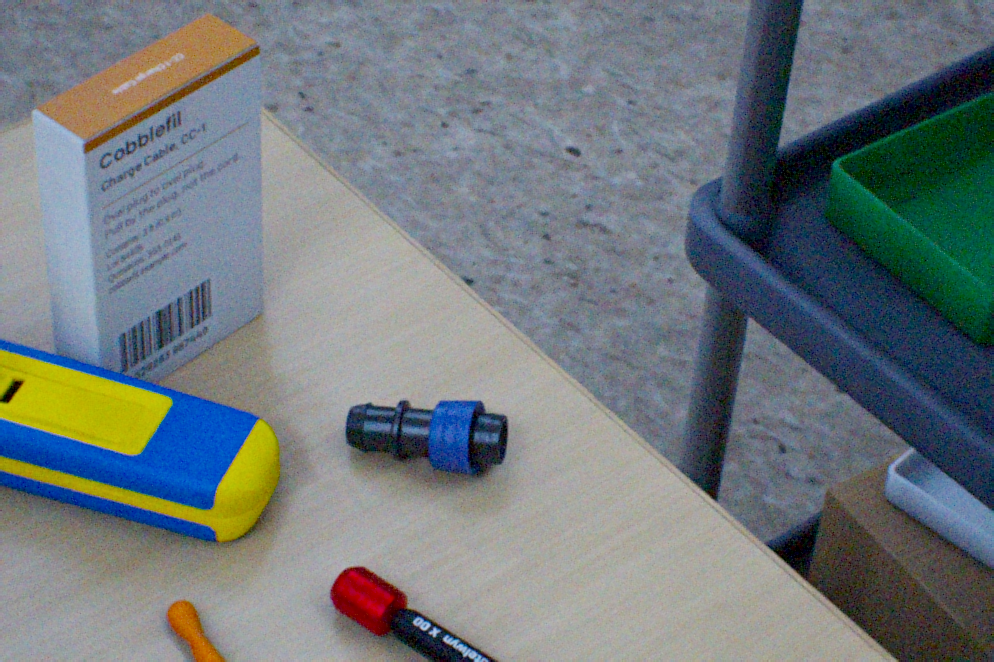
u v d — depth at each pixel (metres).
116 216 0.698
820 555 1.467
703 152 2.099
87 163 0.676
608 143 2.100
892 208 1.256
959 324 1.190
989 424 1.144
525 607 0.698
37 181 0.827
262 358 0.769
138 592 0.693
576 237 2.003
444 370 0.770
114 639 0.680
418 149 2.077
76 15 2.190
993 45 1.339
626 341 1.912
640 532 0.723
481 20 2.225
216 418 0.712
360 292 0.795
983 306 1.169
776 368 1.900
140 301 0.728
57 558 0.701
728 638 0.695
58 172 0.687
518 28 2.219
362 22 2.211
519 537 0.719
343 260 0.807
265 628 0.686
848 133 1.277
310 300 0.791
